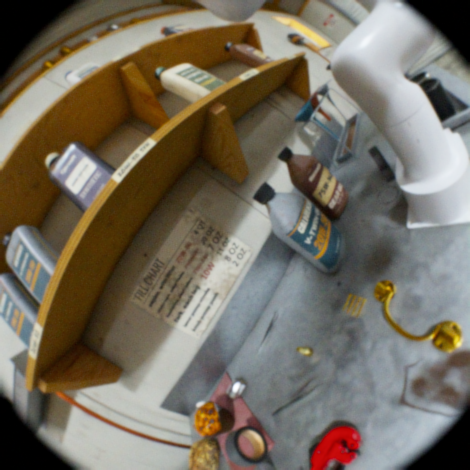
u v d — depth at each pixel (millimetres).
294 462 86
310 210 291
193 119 249
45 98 246
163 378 332
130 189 224
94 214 170
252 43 460
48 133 166
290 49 753
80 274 192
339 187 378
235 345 404
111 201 192
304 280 377
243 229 456
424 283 129
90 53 307
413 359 91
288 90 617
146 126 395
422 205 143
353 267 267
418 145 104
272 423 167
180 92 309
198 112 244
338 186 377
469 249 81
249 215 466
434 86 98
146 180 256
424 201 135
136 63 235
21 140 112
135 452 215
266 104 551
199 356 370
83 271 198
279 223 274
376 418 75
